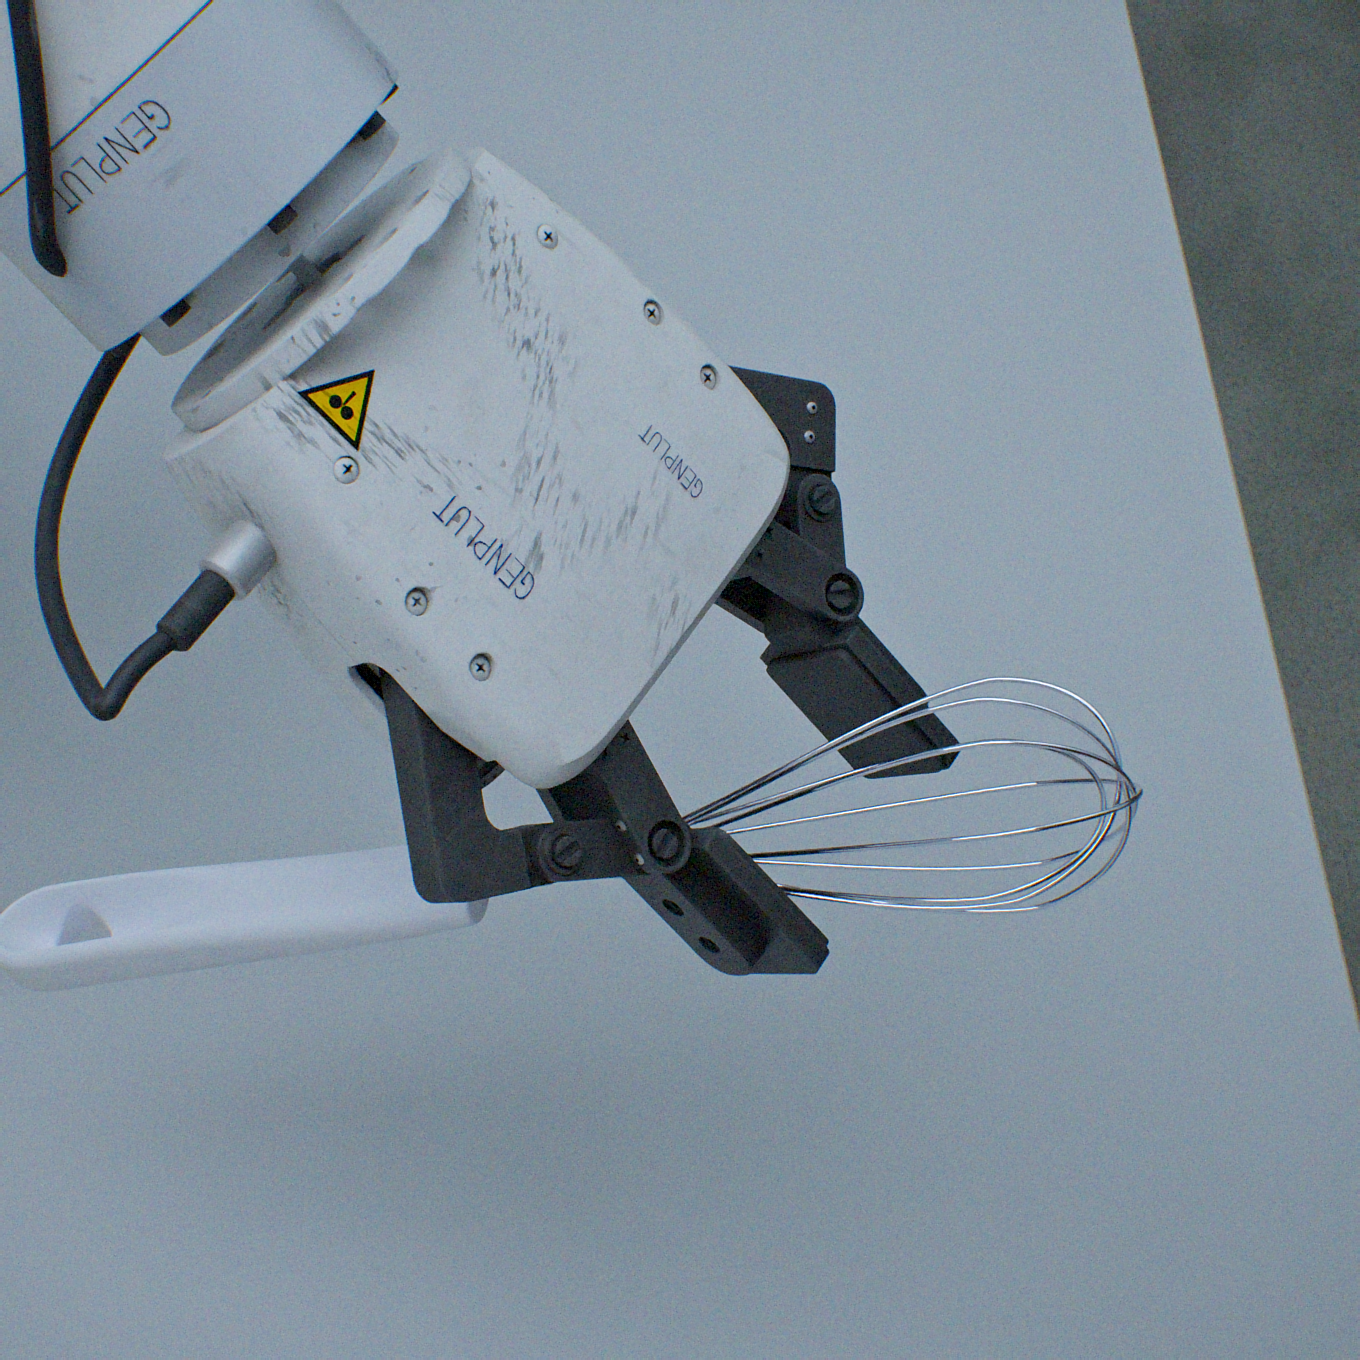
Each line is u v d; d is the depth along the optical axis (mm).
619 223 839
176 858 714
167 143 429
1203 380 837
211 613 457
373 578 458
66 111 425
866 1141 699
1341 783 1694
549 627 475
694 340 504
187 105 428
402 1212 675
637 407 491
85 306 451
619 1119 694
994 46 895
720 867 501
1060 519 804
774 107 870
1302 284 1892
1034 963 731
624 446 488
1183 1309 688
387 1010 701
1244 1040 727
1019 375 829
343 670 482
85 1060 684
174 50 426
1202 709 777
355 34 457
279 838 721
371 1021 699
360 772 734
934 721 536
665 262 833
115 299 445
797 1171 693
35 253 437
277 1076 688
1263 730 777
